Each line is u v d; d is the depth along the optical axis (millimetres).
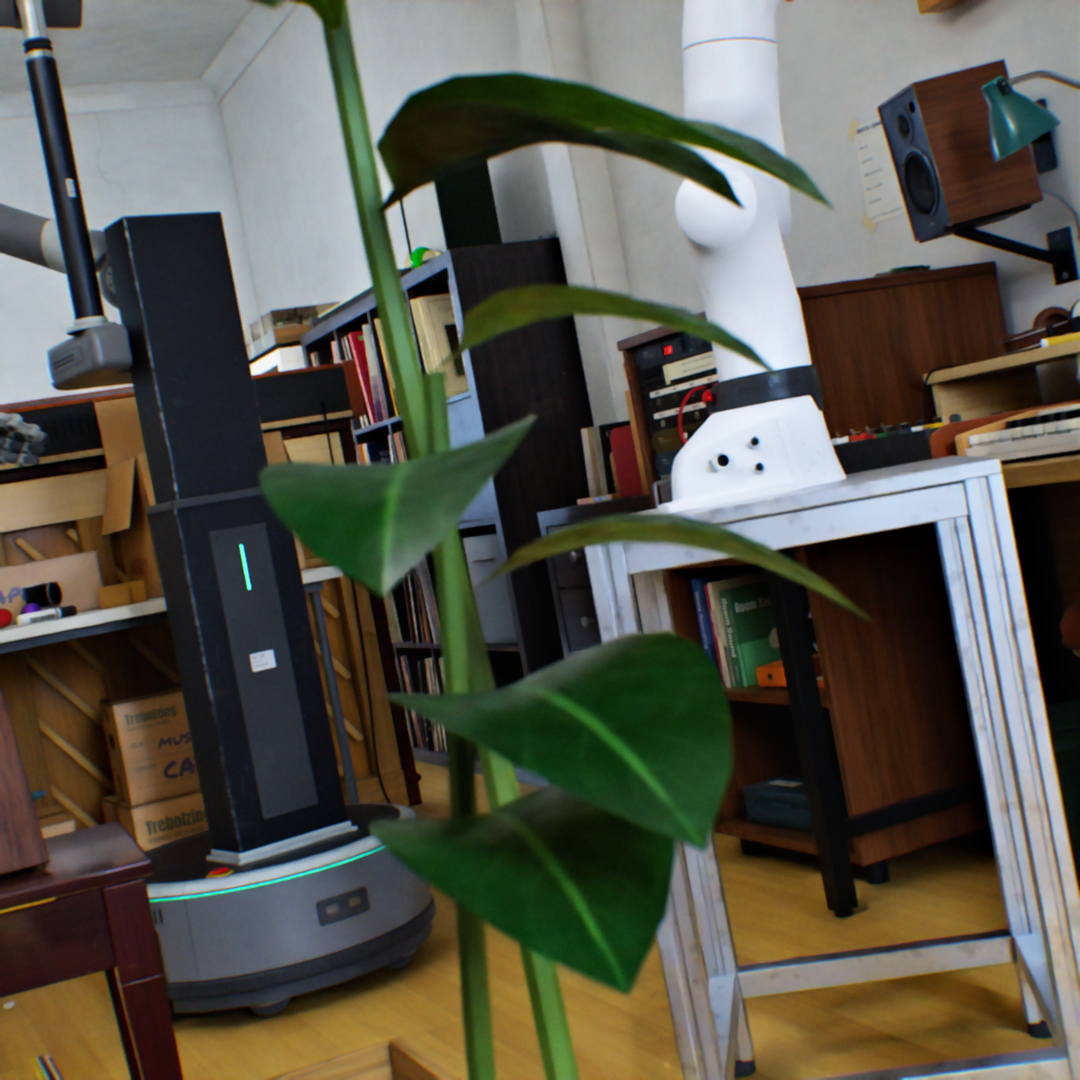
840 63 3543
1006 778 2139
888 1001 2394
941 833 3047
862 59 3474
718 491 1920
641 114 689
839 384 3013
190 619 2942
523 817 631
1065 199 3024
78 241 2944
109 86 7499
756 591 3379
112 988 2134
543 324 4654
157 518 2987
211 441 2993
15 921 1826
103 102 7548
